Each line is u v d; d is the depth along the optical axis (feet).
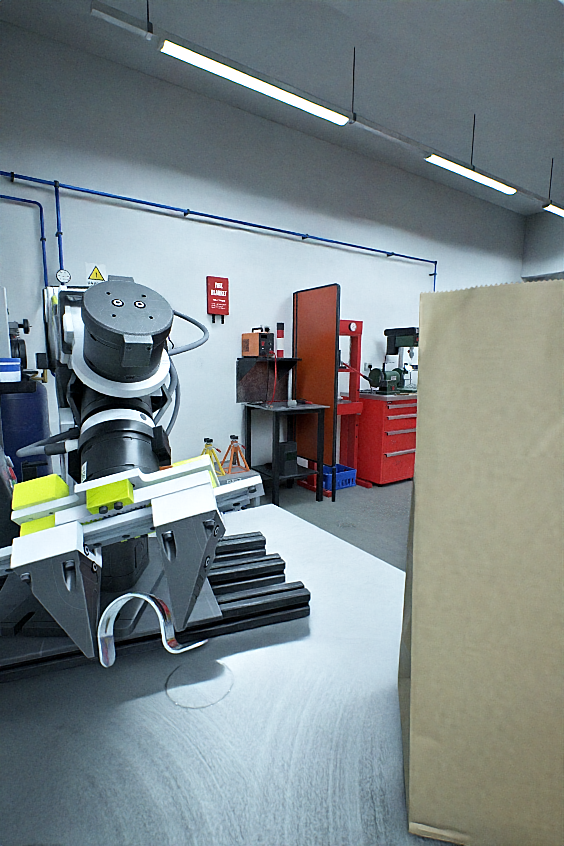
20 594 1.586
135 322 0.964
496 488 0.771
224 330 11.511
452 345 0.784
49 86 8.684
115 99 9.377
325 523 10.187
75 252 9.310
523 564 0.766
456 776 0.852
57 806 0.957
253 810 0.952
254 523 2.600
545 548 0.749
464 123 11.574
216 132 10.722
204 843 0.887
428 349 0.807
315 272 12.951
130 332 0.937
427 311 0.813
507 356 0.740
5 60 8.244
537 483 0.743
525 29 5.073
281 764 1.061
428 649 0.847
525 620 0.773
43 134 8.727
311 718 1.197
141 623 1.420
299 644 1.505
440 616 0.834
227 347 11.623
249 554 2.127
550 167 14.175
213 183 10.841
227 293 11.283
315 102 8.288
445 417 0.797
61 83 8.791
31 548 0.921
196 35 8.489
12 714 1.202
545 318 0.709
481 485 0.781
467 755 0.839
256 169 11.453
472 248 17.102
